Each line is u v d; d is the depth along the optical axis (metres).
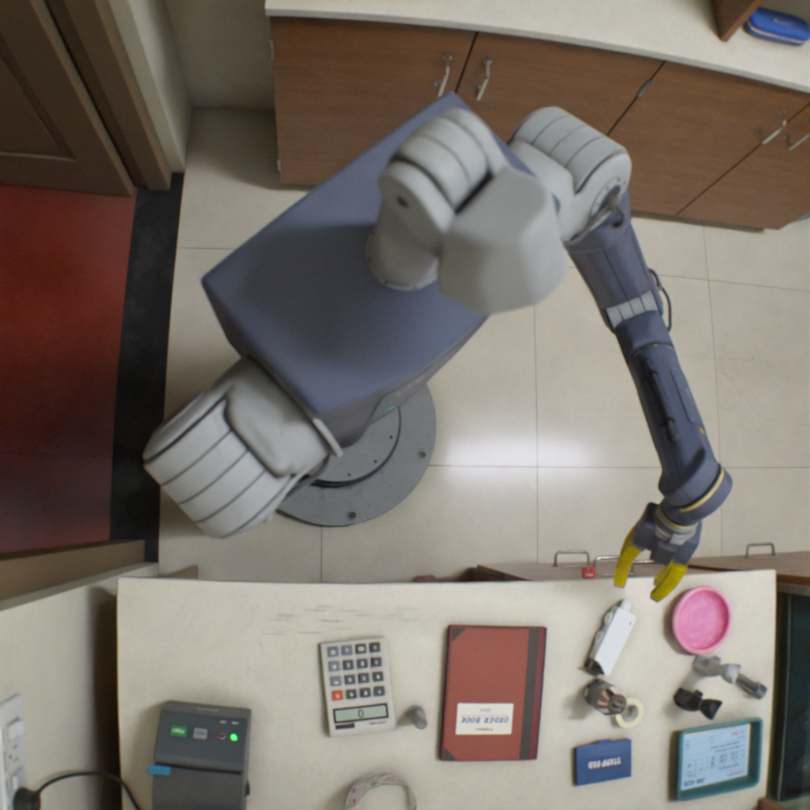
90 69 1.386
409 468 1.922
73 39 1.274
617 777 1.156
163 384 1.915
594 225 0.756
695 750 1.186
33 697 0.925
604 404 2.069
